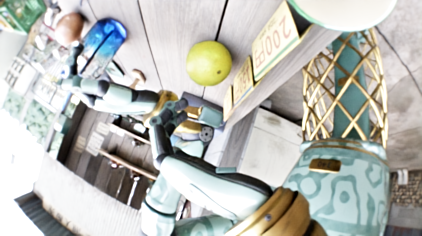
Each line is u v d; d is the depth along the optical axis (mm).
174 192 224
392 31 439
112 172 1673
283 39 136
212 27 200
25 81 1462
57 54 1018
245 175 102
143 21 224
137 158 1783
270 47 159
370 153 206
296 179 260
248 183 92
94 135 1721
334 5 75
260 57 182
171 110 158
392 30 435
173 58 306
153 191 223
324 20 72
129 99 167
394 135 1168
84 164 1603
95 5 189
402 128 996
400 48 476
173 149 165
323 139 287
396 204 1680
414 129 878
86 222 1025
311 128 1727
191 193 102
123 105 167
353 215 153
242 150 777
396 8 321
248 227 75
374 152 211
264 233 68
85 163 1610
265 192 89
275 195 86
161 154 125
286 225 68
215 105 454
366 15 56
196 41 238
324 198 192
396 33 429
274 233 67
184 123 218
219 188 96
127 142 1801
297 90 1356
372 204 152
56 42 871
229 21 181
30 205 779
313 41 160
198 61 198
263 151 1563
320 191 204
